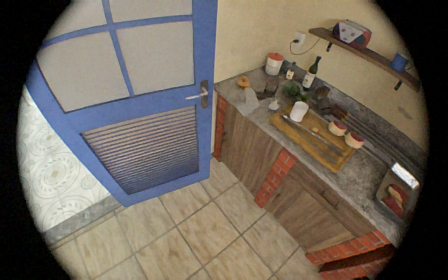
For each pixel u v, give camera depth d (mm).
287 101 1188
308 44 1192
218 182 1724
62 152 1778
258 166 1305
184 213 1509
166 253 1296
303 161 895
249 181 1522
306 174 961
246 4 995
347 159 873
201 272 1234
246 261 1305
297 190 1079
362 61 974
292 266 1294
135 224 1410
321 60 1175
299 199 1102
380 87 956
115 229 1364
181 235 1395
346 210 839
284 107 1142
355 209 792
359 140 898
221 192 1660
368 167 879
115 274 1155
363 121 1109
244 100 1156
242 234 1438
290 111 1083
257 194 1513
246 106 1103
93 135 926
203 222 1474
